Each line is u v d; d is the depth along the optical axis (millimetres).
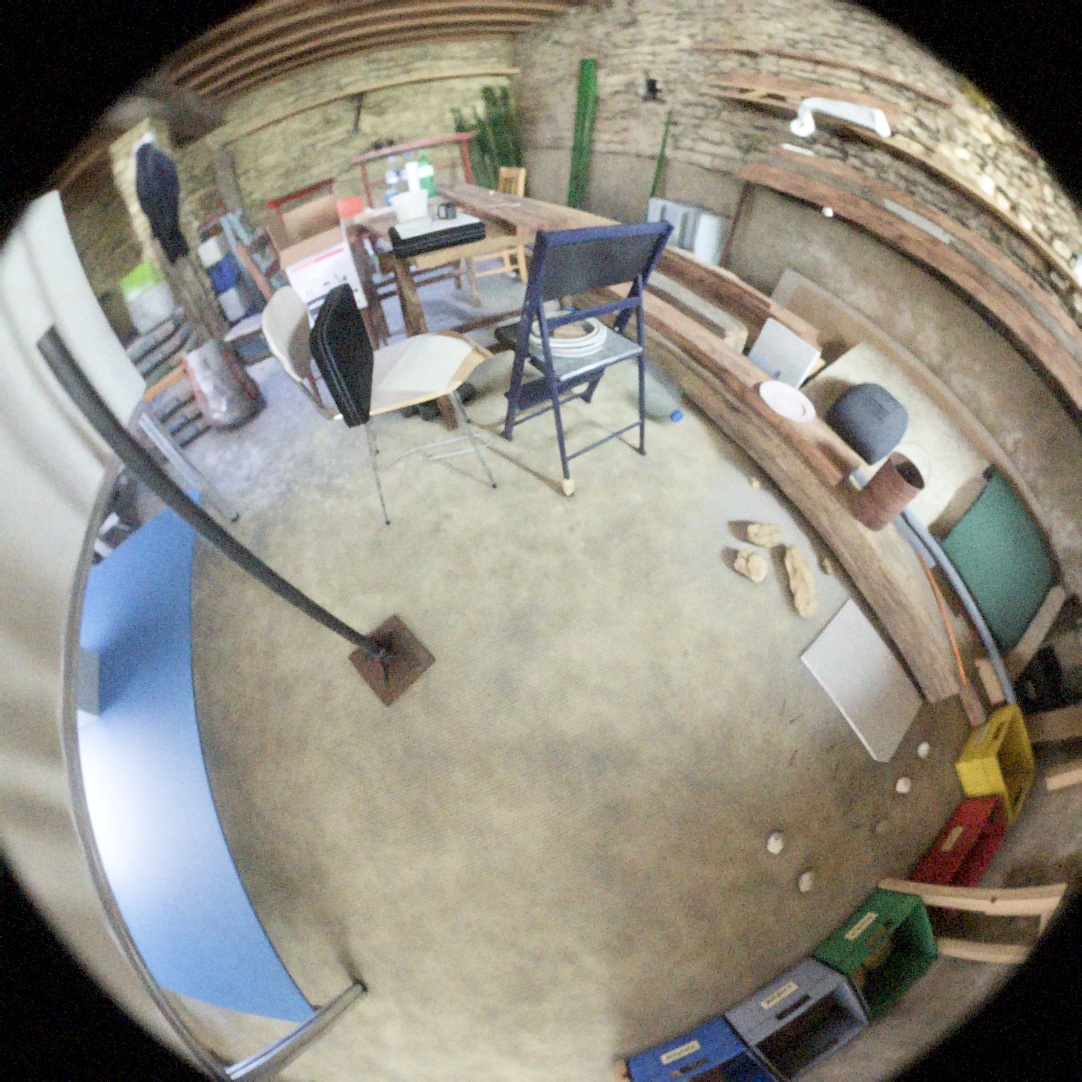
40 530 260
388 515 1288
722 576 1159
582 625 1089
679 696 980
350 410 803
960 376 956
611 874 745
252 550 1226
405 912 669
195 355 1172
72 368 130
